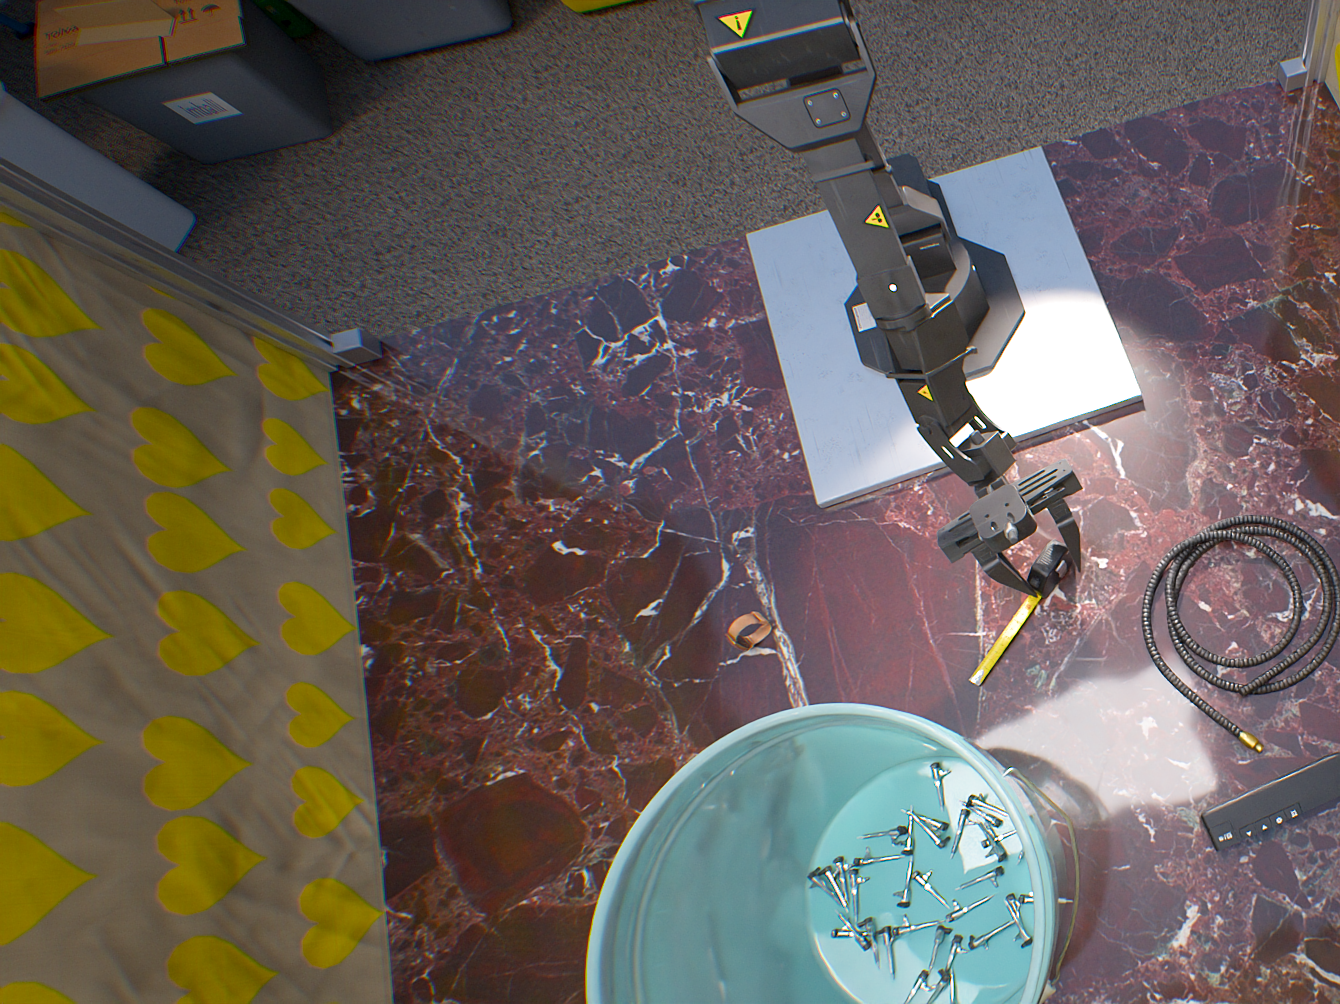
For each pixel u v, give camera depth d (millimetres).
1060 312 974
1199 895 808
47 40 1779
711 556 901
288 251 1930
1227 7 2177
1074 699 861
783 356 954
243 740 732
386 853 811
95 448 708
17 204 708
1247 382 967
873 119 2061
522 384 957
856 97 565
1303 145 1066
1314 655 877
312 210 1962
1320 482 933
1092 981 785
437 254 1934
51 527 659
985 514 704
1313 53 1043
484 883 803
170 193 1969
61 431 689
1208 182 1047
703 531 909
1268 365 974
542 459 931
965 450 745
